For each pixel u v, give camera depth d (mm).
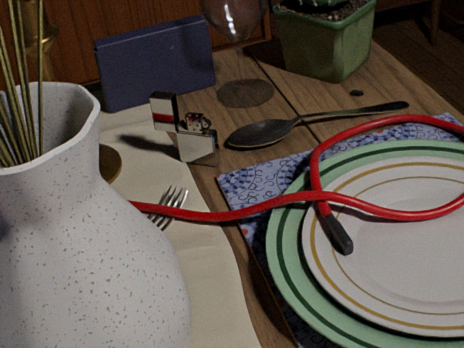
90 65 1891
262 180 576
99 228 268
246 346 433
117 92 695
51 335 264
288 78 730
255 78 739
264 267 488
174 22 687
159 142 650
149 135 663
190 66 710
